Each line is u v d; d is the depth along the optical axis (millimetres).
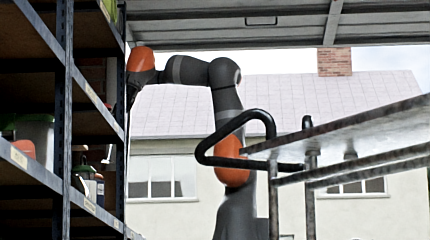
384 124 1925
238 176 3865
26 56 2628
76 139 3735
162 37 5382
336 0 4532
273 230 2308
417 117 1864
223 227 3847
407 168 2094
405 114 1835
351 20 5136
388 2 4845
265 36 5389
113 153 4987
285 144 2126
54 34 3616
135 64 4153
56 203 2560
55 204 2560
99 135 3724
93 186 3261
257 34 5354
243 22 5138
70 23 2687
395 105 1829
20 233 3665
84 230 3654
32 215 3109
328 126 1999
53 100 3139
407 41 5425
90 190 3249
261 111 2381
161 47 5499
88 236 3947
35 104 3192
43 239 4047
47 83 2920
